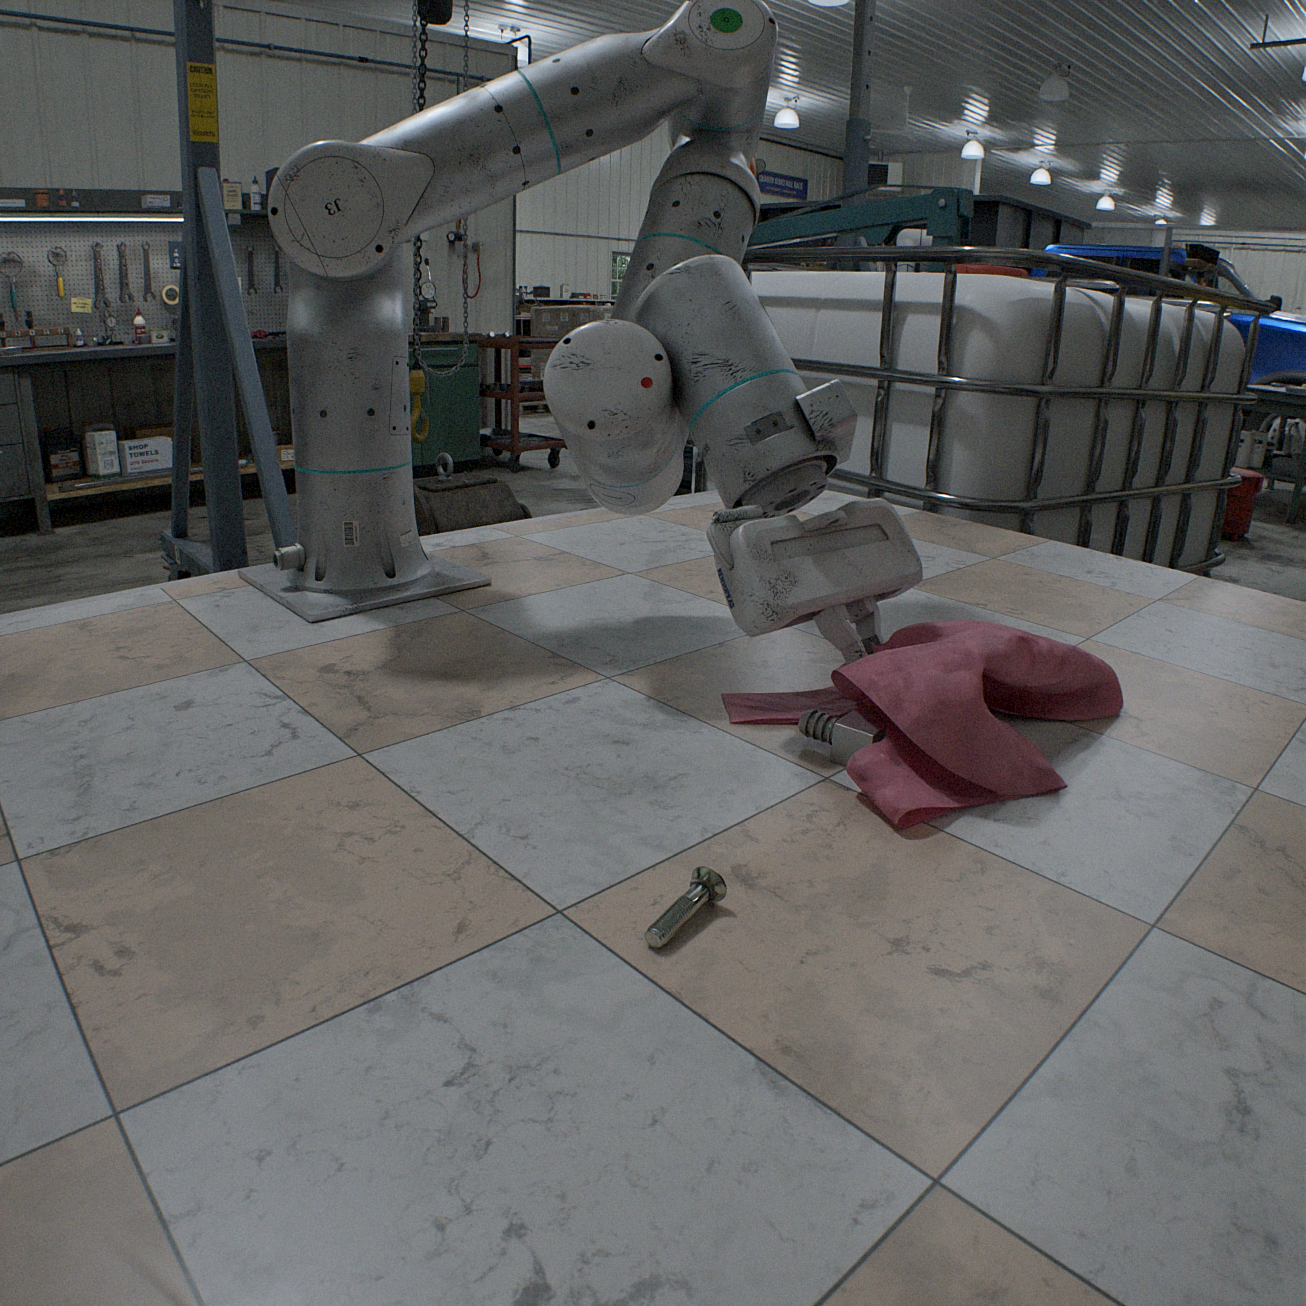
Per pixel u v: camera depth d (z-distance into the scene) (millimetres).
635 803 567
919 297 1667
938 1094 350
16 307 4378
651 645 830
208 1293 256
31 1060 338
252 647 794
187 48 2088
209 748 611
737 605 635
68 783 553
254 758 600
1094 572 1141
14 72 4107
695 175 815
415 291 2691
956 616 942
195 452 5198
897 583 713
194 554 2860
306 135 5203
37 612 868
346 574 920
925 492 1680
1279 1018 383
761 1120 339
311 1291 261
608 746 639
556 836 528
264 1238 277
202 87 2144
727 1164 319
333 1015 382
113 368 4897
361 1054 362
